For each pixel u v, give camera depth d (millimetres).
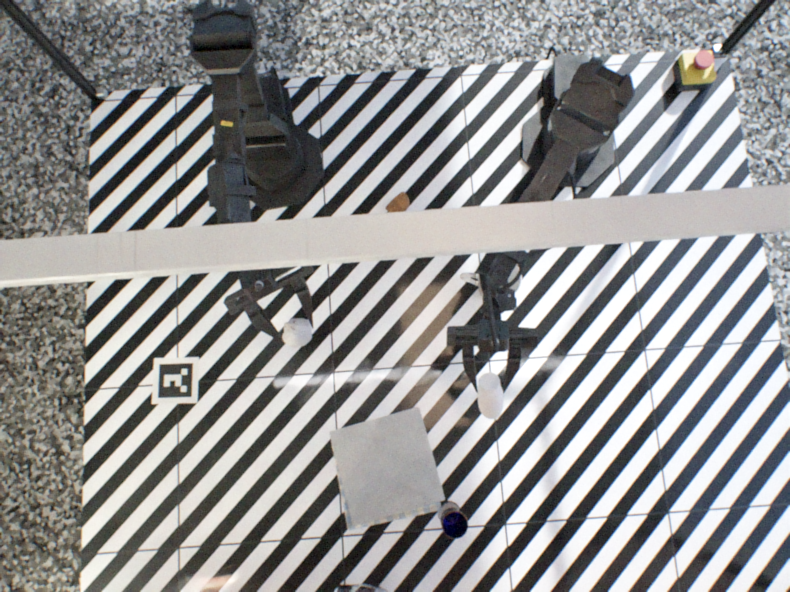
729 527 1268
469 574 1257
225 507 1286
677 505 1277
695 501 1278
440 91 1451
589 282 1364
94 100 1457
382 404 1321
